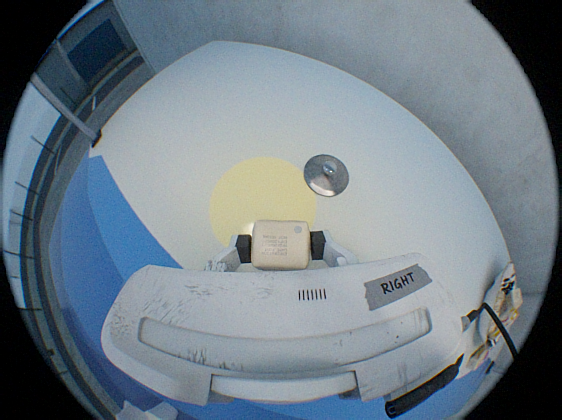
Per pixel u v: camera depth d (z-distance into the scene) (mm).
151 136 286
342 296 68
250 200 233
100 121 1834
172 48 794
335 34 306
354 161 245
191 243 218
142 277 76
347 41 308
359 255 206
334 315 60
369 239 211
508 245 199
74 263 204
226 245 217
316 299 69
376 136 259
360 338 50
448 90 205
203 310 64
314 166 235
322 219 222
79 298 175
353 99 289
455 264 184
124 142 294
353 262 95
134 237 223
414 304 54
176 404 119
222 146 261
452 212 212
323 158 239
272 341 54
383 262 83
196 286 76
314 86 301
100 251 216
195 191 241
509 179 146
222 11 363
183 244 218
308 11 265
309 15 279
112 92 2264
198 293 72
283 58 348
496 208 236
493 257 166
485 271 162
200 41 618
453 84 178
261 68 333
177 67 391
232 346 52
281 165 246
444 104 247
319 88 299
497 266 154
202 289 75
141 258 213
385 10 142
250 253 127
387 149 251
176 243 219
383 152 249
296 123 269
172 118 296
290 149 254
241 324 59
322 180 228
